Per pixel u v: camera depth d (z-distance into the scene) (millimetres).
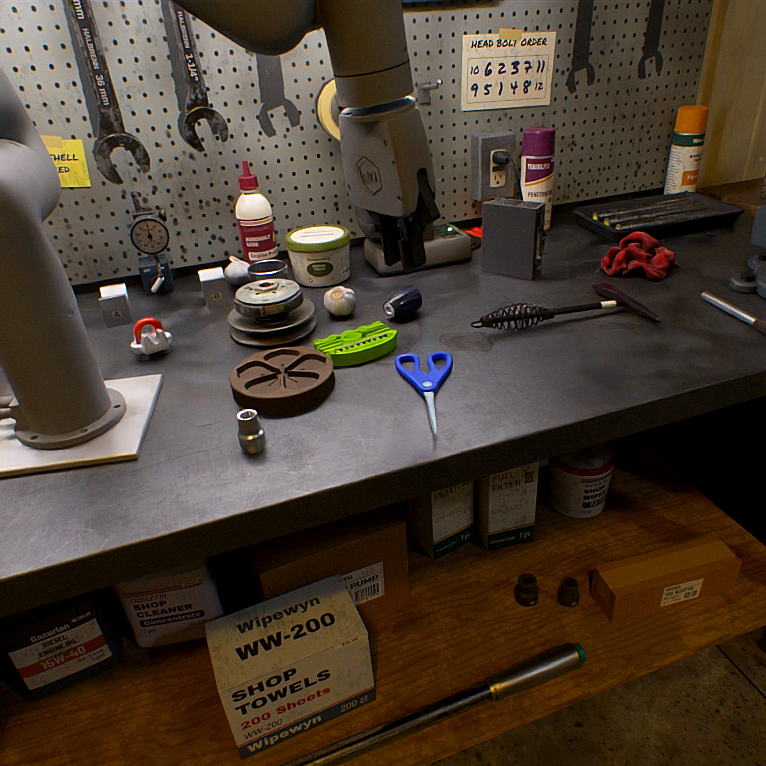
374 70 579
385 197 654
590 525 1575
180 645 1340
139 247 1005
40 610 1169
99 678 1283
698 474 1802
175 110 1072
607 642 1290
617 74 1320
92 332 1020
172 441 744
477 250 1252
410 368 861
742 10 1409
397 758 1115
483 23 1178
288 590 1227
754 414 1562
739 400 822
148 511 640
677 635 1295
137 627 1300
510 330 943
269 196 1194
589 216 1369
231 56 1062
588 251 1213
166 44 1022
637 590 1292
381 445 714
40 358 686
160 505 647
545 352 879
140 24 998
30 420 731
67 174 1060
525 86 1262
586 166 1400
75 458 710
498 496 1436
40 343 680
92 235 1120
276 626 1125
